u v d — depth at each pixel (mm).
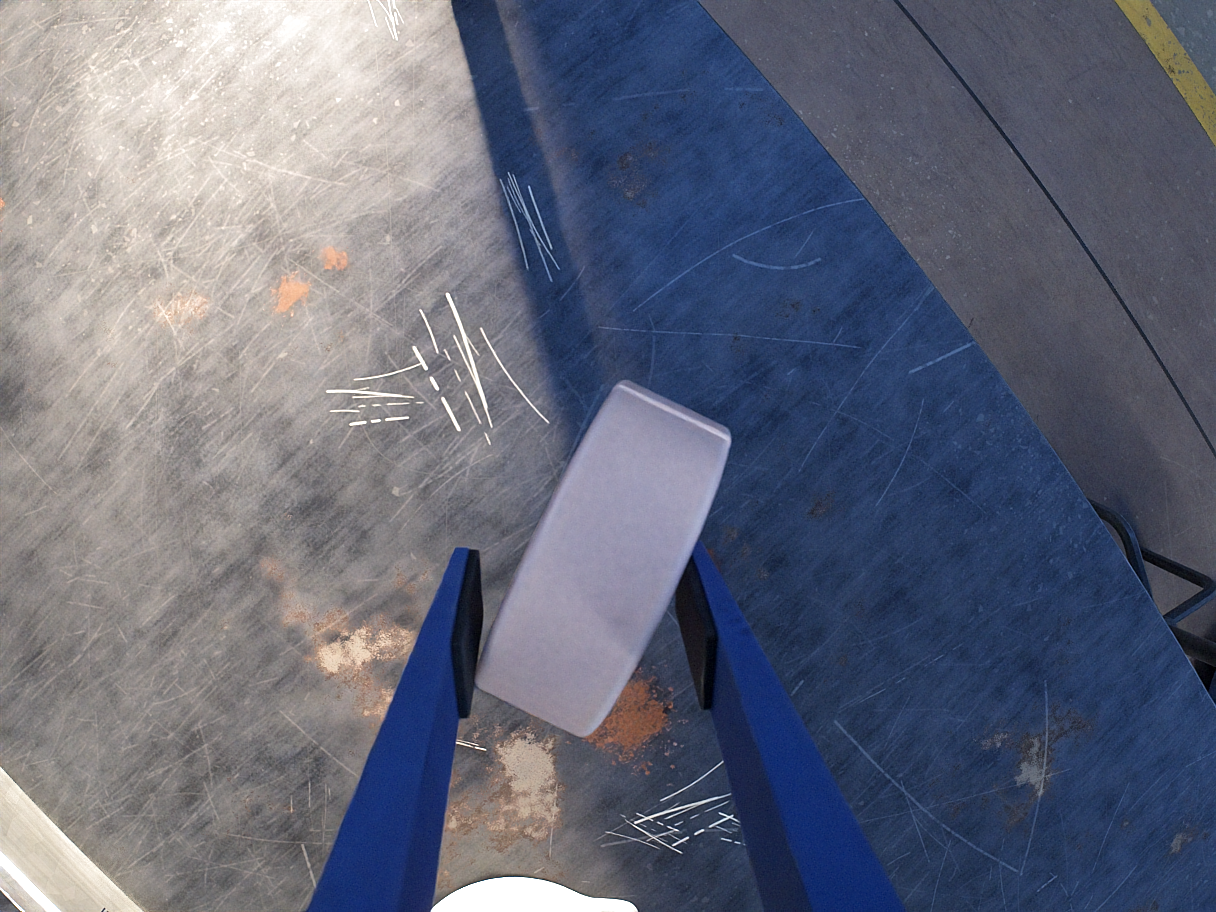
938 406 497
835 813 89
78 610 462
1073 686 523
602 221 471
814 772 96
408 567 478
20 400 449
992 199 1287
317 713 480
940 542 505
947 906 530
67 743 468
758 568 496
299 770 482
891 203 1273
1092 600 519
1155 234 1319
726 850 511
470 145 460
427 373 469
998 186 1286
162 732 473
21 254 442
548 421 478
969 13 1257
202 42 441
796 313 485
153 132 443
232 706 476
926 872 526
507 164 463
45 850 446
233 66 444
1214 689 1304
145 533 463
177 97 443
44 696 465
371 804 91
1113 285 1319
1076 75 1282
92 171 442
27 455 452
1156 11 1285
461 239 465
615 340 477
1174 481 1361
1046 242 1301
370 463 471
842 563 500
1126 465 1349
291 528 470
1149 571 1371
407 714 107
